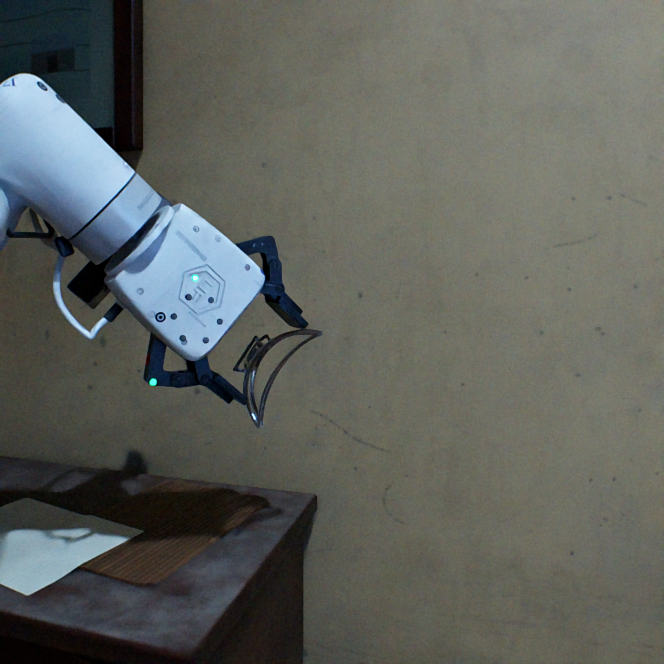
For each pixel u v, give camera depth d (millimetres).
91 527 642
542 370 701
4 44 846
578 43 656
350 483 779
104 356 863
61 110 397
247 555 592
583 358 688
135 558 574
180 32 784
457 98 698
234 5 760
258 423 533
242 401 510
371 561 782
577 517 706
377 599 785
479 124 694
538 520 719
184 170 801
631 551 692
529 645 736
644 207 655
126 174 426
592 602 710
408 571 770
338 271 757
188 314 463
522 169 686
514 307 703
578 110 663
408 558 768
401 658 784
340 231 751
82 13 806
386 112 722
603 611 707
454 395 732
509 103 683
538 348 700
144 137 813
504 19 675
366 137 731
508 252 699
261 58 757
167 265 449
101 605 495
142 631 459
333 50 732
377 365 755
